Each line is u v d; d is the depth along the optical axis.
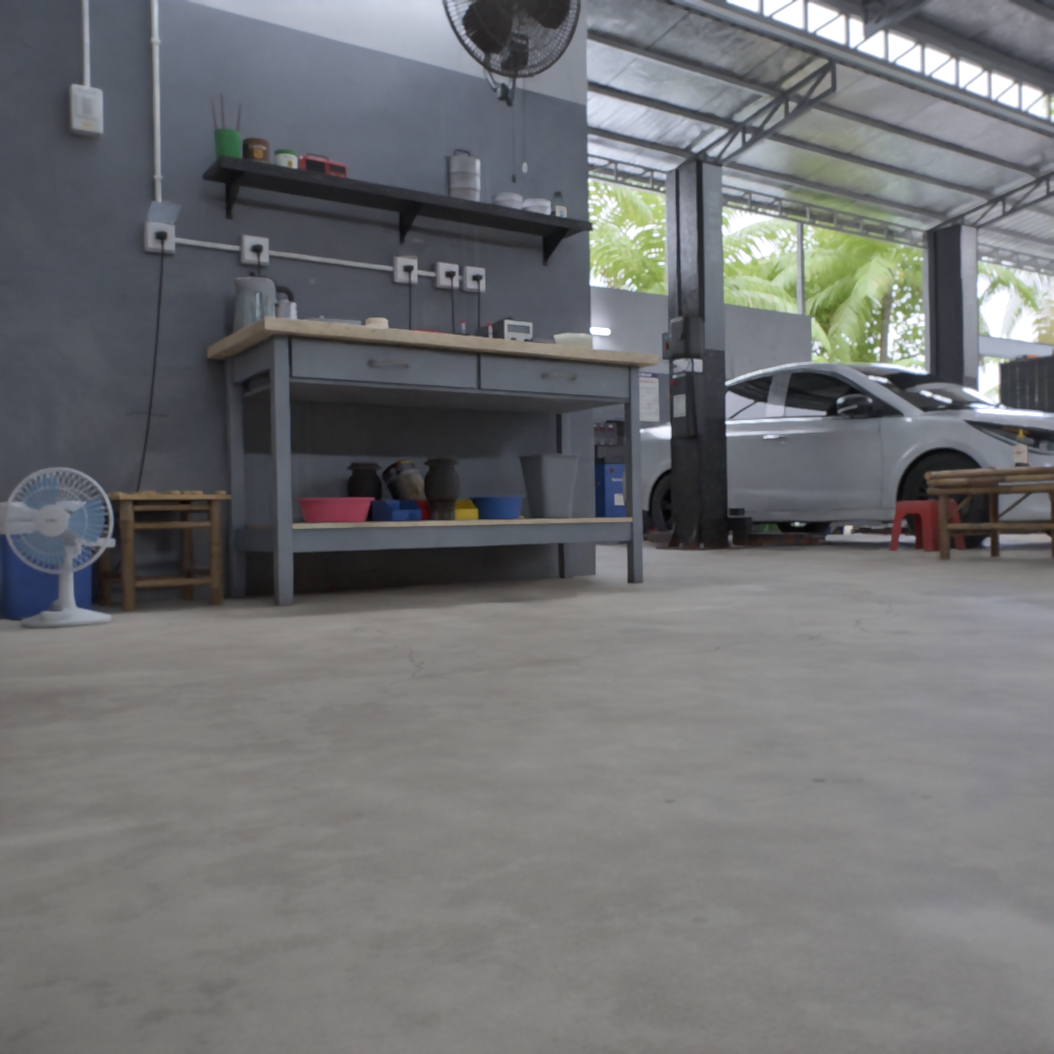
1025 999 0.512
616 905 0.646
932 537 5.293
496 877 0.700
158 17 3.349
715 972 0.549
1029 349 16.778
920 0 9.595
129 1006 0.522
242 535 3.314
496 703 1.360
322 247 3.661
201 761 1.058
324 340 3.078
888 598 2.897
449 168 3.793
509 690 1.462
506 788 0.931
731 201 13.740
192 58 3.410
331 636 2.191
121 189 3.283
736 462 8.077
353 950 0.585
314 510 3.256
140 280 3.314
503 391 3.447
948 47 11.201
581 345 3.653
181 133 3.388
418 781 0.961
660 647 1.909
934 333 9.181
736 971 0.549
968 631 2.073
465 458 3.984
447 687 1.497
